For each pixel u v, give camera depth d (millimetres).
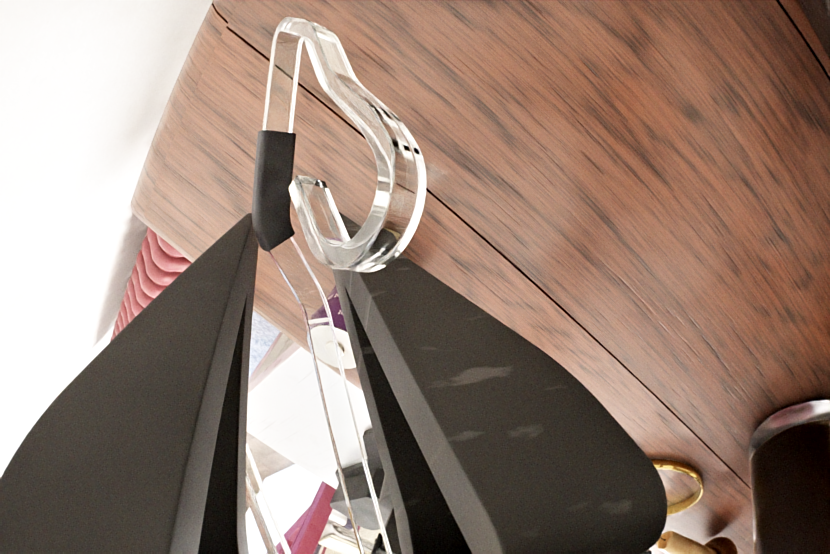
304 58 169
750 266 167
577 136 160
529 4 137
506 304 214
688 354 202
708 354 198
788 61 121
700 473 251
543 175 172
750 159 144
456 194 187
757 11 116
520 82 154
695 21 124
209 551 65
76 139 495
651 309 193
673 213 165
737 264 169
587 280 194
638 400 228
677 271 179
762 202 151
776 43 119
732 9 118
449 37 151
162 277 863
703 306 185
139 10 423
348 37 160
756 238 160
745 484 248
